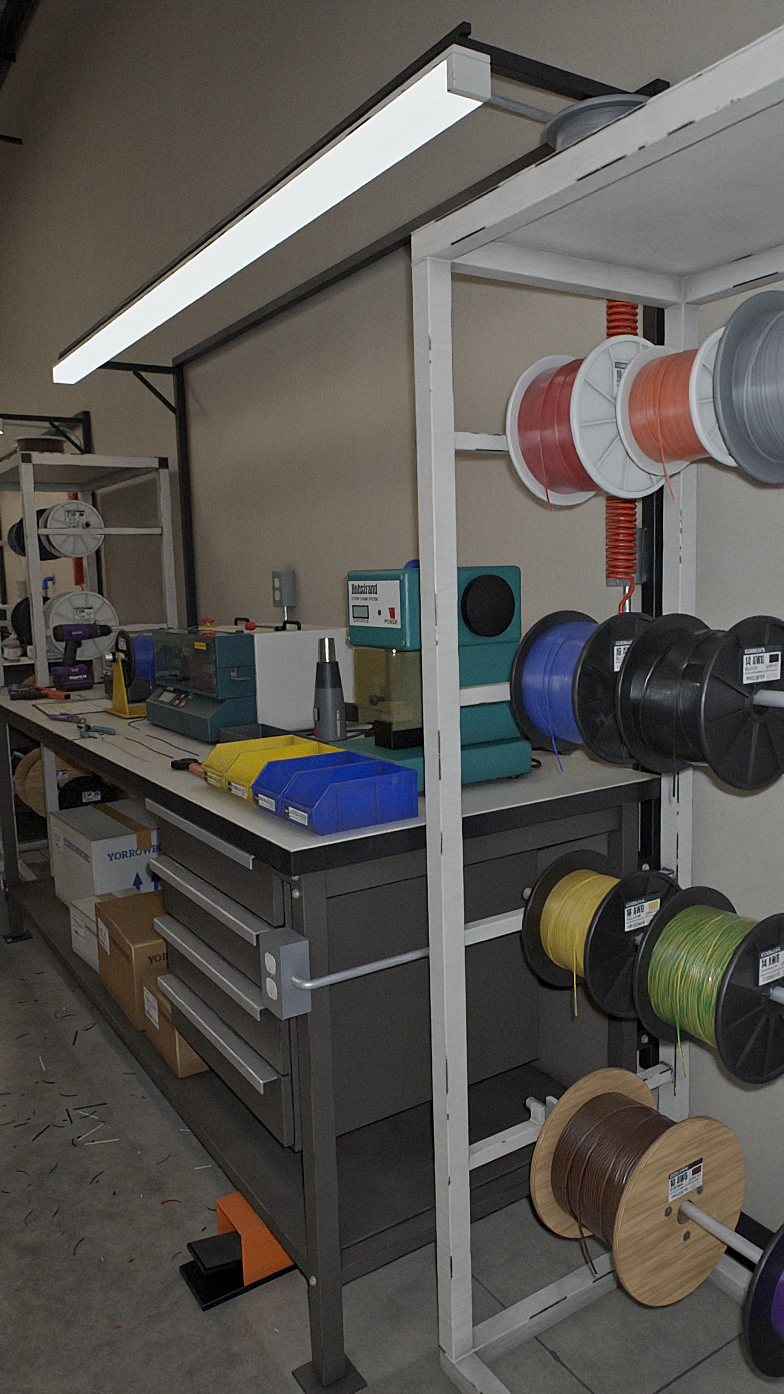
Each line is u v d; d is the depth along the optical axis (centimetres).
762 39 85.7
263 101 289.7
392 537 252.9
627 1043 181.9
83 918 272.7
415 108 148.6
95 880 294.1
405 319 238.5
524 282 143.0
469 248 127.1
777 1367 119.1
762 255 144.1
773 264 142.7
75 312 473.2
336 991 158.5
